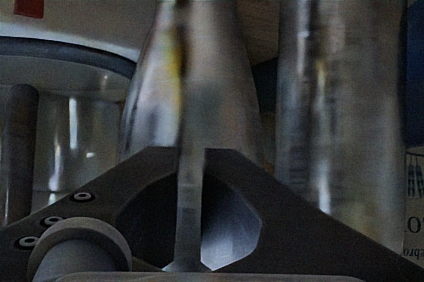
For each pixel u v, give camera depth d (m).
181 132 0.282
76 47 0.404
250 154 0.293
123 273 0.094
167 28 0.303
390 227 0.343
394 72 0.353
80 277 0.093
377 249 0.130
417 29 0.423
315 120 0.346
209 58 0.294
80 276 0.093
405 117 0.362
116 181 0.160
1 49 0.410
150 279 0.085
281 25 0.377
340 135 0.341
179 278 0.085
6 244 0.126
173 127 0.283
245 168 0.173
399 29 0.359
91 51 0.409
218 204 0.166
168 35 0.300
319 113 0.346
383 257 0.127
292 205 0.150
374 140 0.342
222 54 0.298
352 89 0.343
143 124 0.290
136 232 0.156
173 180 0.169
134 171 0.167
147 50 0.305
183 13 0.303
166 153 0.182
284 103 0.364
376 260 0.126
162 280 0.085
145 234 0.162
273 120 0.632
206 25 0.301
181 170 0.279
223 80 0.293
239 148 0.289
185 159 0.280
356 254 0.128
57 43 0.399
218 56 0.296
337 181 0.338
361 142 0.340
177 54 0.294
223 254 0.167
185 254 0.274
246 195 0.155
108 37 0.402
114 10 0.405
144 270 0.119
